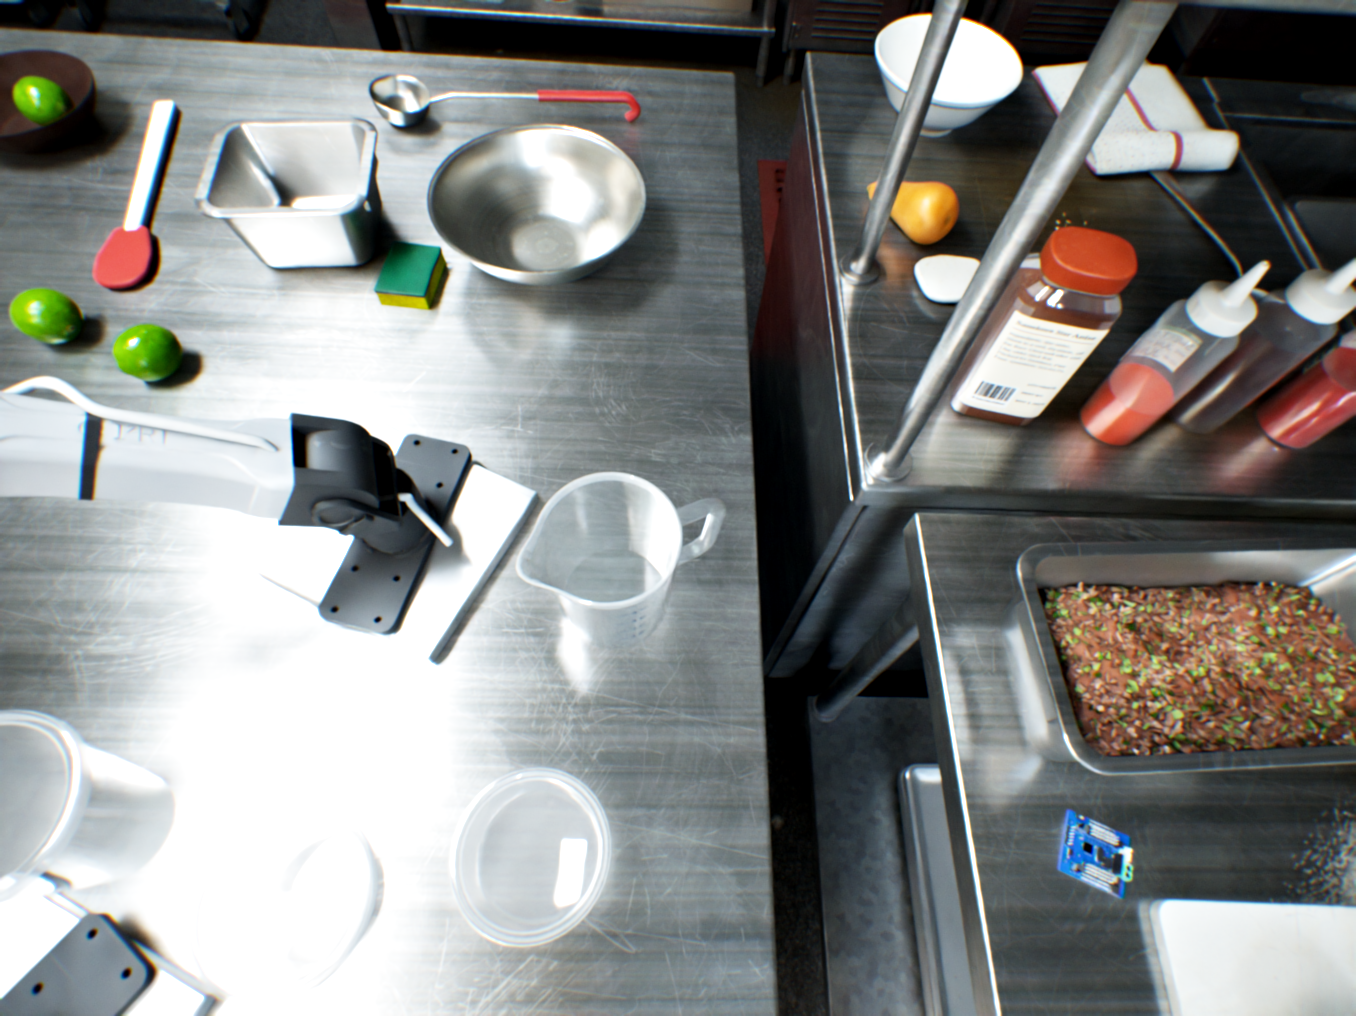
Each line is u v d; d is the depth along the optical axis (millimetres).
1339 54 2184
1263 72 2333
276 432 535
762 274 2078
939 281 828
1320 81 2734
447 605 648
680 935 553
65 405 462
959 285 827
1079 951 529
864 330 804
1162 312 845
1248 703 575
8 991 491
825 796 1171
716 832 589
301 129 826
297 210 756
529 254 882
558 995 531
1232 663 578
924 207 823
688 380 806
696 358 822
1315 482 742
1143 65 1050
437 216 807
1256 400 790
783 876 1345
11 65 933
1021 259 473
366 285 844
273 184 873
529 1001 528
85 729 598
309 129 827
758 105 2454
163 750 594
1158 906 537
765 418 1359
